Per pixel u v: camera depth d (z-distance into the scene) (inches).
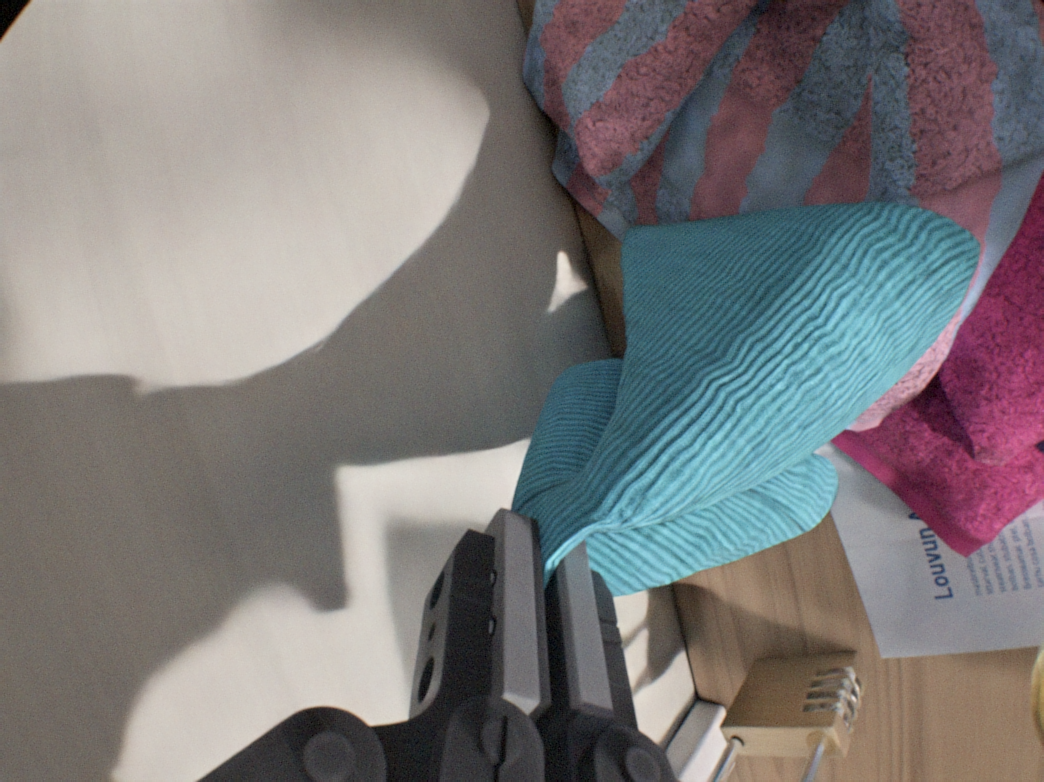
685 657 11.41
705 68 6.03
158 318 4.85
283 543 5.53
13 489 3.87
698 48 5.70
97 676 4.15
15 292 3.99
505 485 8.00
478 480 7.62
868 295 4.47
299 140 6.09
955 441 6.20
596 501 3.70
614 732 2.72
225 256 5.37
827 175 5.54
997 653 7.59
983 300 5.55
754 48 5.78
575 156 9.23
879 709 9.04
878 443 7.68
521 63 9.37
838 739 7.64
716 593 10.47
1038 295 5.18
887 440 7.51
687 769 9.76
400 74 7.30
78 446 4.27
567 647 3.09
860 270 4.47
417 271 7.20
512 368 8.37
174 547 4.76
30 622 3.84
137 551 4.53
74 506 4.20
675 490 3.85
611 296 10.00
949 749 8.40
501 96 8.86
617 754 2.62
